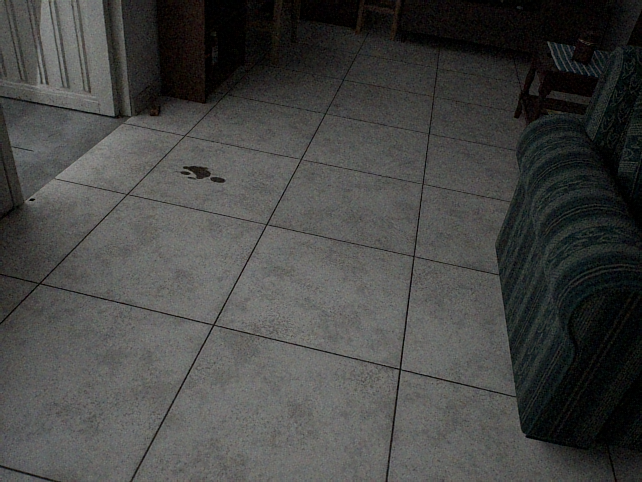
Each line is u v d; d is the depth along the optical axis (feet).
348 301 6.058
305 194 7.737
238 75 11.064
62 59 8.533
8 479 4.077
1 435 4.347
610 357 3.962
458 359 5.551
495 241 7.331
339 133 9.443
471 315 6.102
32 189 7.084
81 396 4.713
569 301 3.804
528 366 4.789
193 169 7.933
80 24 8.183
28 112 8.769
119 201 7.089
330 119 9.864
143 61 9.030
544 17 13.060
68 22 8.222
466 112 10.860
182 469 4.292
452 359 5.542
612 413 4.381
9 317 5.326
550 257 4.278
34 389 4.716
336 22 14.763
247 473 4.326
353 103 10.576
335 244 6.873
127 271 6.042
